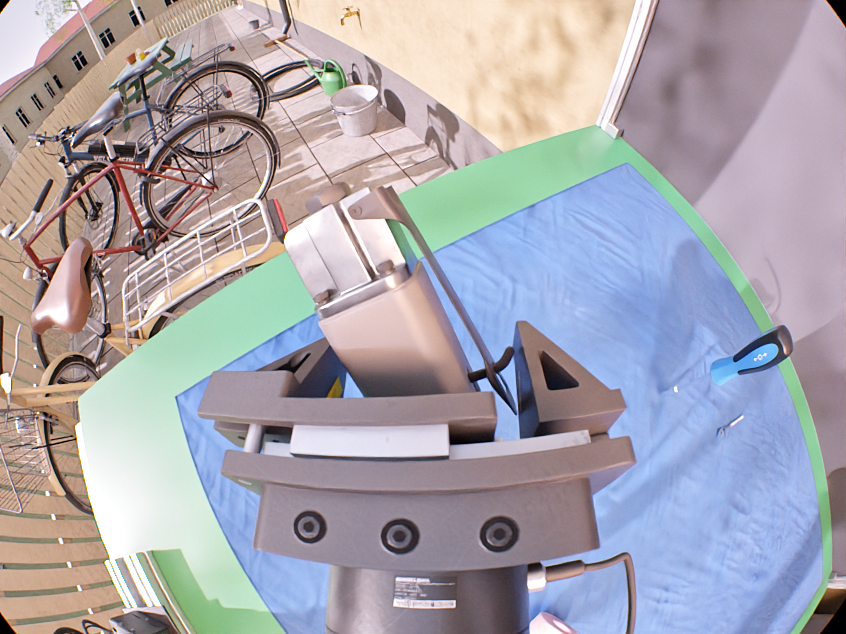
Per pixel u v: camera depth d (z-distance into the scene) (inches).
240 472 2.66
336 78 74.34
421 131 66.13
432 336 4.36
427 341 4.33
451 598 1.97
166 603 8.97
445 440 2.86
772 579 6.51
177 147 58.56
